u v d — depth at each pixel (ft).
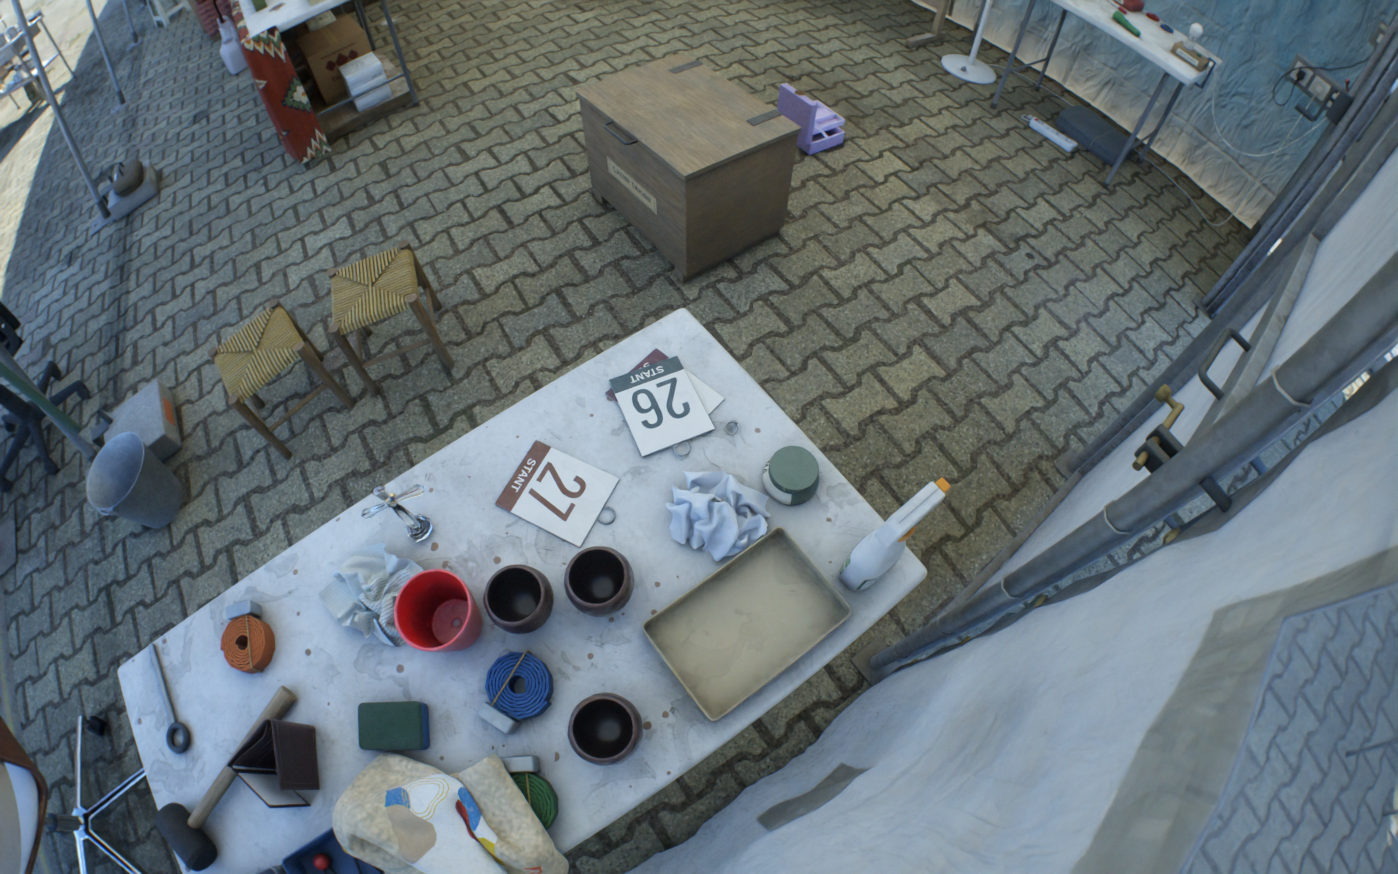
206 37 12.249
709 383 3.282
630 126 5.822
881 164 7.981
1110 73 8.506
